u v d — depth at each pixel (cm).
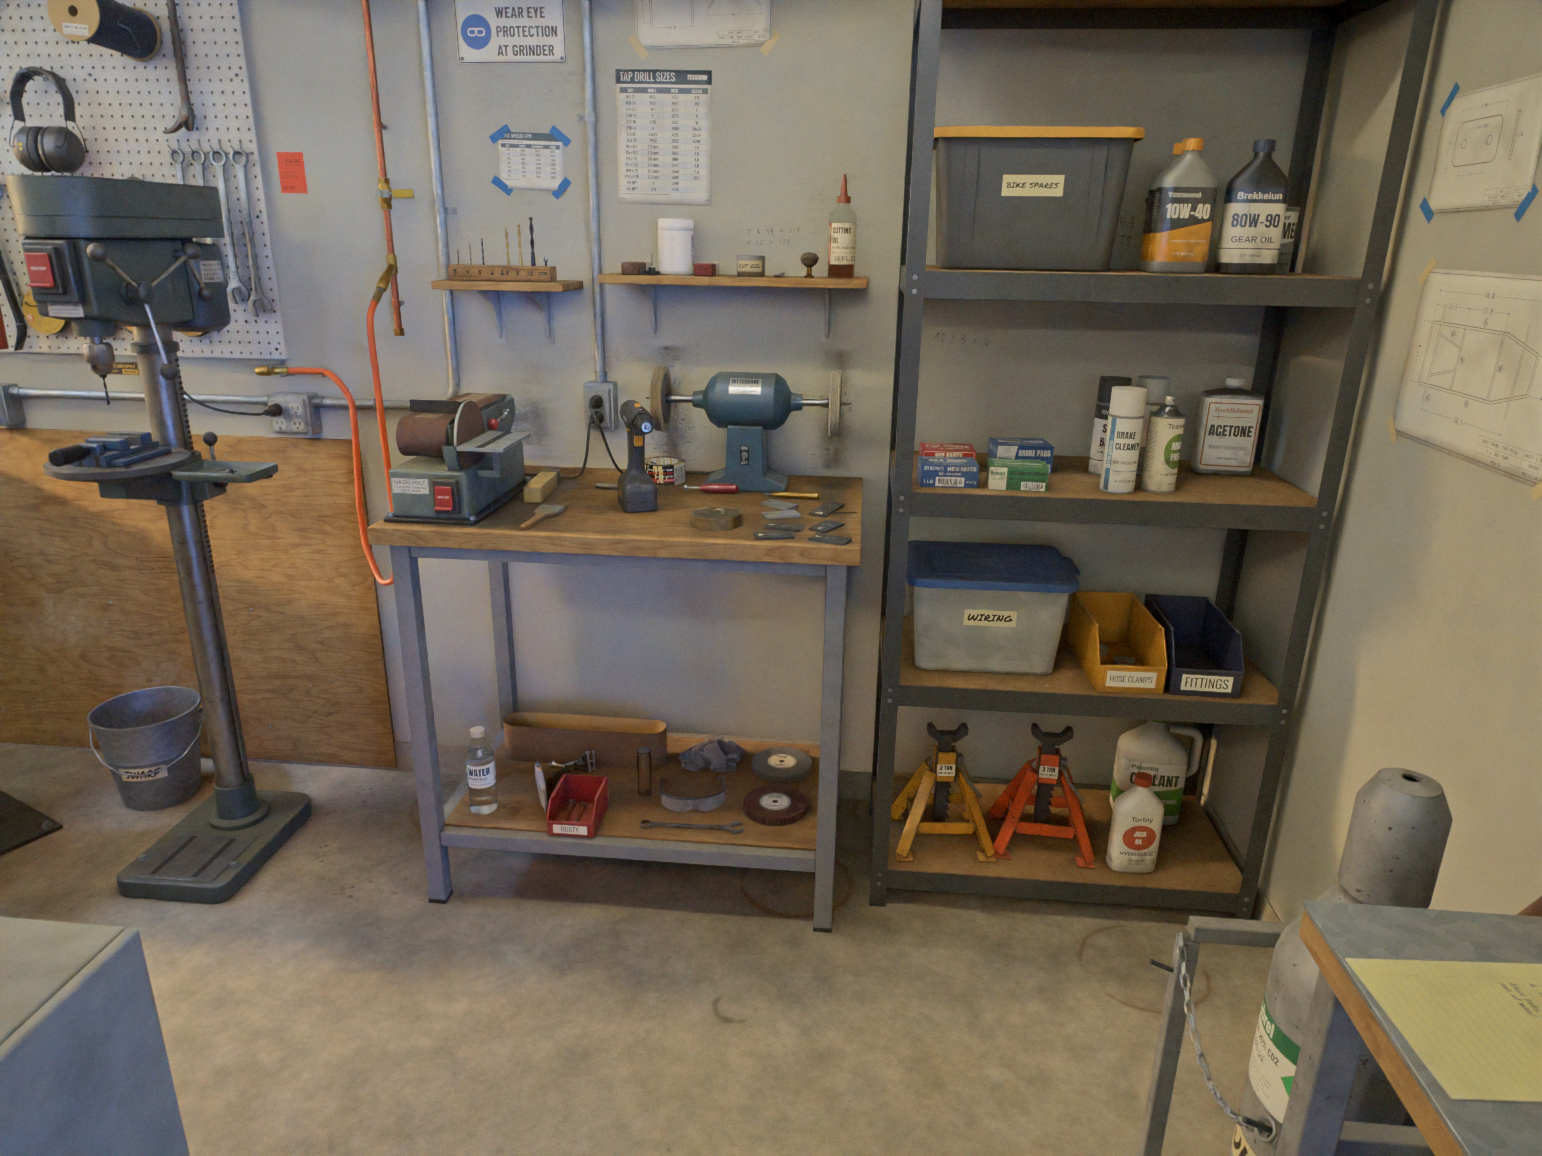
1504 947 83.0
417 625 205.5
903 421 192.6
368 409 250.1
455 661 270.7
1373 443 182.7
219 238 237.5
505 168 228.5
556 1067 182.9
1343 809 187.6
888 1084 180.4
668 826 223.8
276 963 207.7
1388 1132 99.5
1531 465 139.2
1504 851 141.5
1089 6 202.0
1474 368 153.2
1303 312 214.3
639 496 207.9
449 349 239.8
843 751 268.3
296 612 269.0
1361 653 183.5
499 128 225.9
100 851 244.0
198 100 227.9
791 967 208.9
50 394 253.2
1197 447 215.8
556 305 237.5
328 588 265.8
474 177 229.9
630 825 224.7
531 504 213.7
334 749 281.9
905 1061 185.5
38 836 248.2
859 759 268.6
